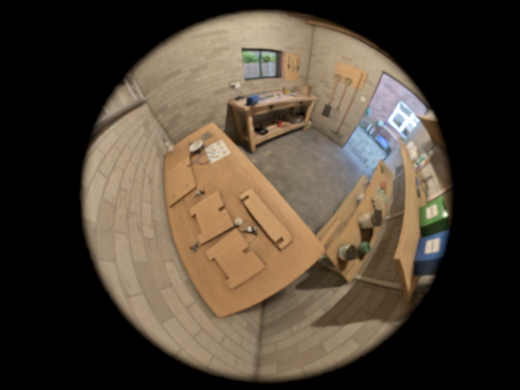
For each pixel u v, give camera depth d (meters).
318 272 0.692
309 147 1.834
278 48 0.523
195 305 0.221
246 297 0.302
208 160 0.597
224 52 0.393
